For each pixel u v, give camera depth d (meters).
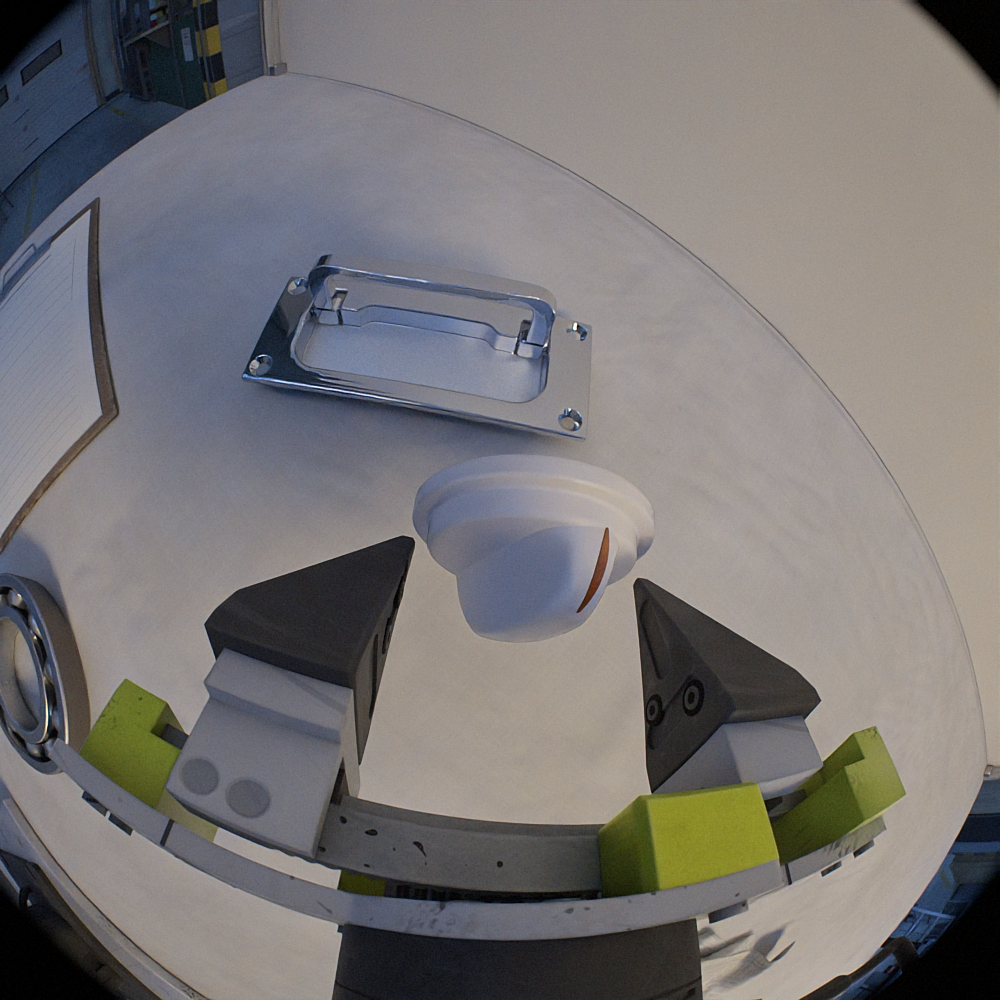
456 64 0.225
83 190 0.218
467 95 0.250
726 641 0.085
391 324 0.193
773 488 0.201
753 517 0.193
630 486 0.088
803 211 0.165
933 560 0.214
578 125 0.224
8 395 0.143
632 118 0.195
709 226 0.224
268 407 0.176
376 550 0.102
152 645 0.135
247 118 0.261
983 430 0.131
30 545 0.129
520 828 0.056
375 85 0.284
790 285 0.210
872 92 0.066
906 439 0.198
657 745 0.080
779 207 0.176
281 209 0.216
